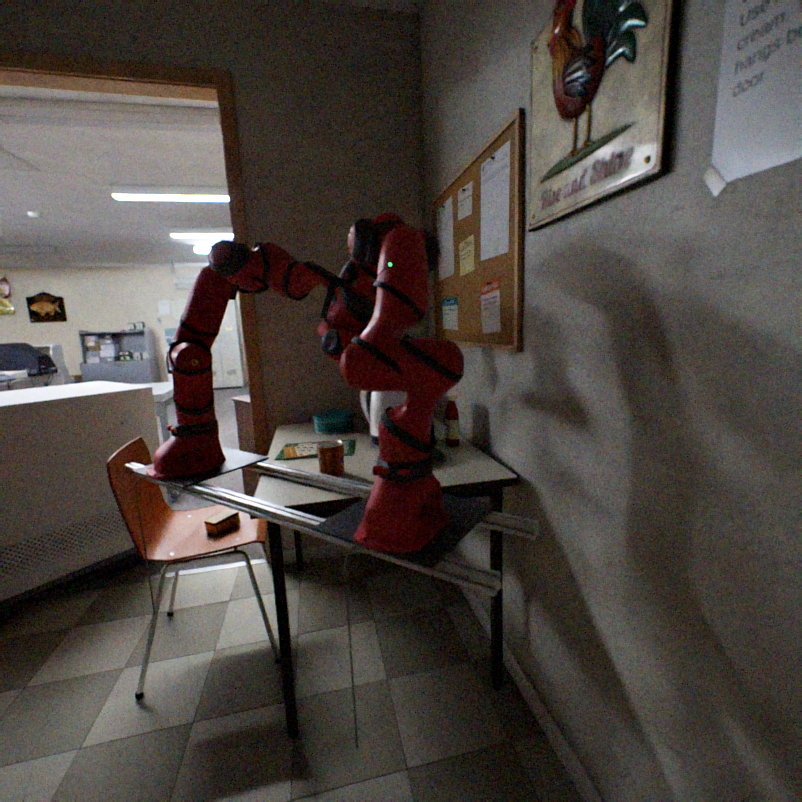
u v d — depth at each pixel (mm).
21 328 8463
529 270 1159
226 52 1802
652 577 807
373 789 1123
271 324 2012
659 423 761
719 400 646
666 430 747
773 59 540
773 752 611
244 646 1643
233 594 1968
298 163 1928
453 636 1649
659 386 755
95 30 1696
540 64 1012
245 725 1318
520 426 1279
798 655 568
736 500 633
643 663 849
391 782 1138
